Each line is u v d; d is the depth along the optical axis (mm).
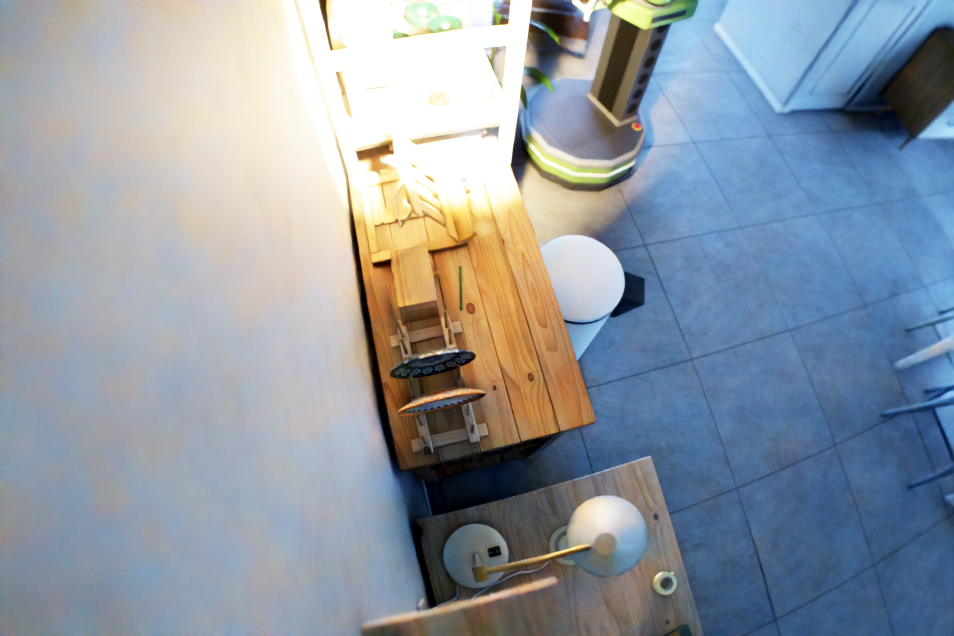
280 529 315
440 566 1055
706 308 2158
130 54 212
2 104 119
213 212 319
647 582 1049
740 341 2100
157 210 234
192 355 249
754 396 2000
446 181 1260
